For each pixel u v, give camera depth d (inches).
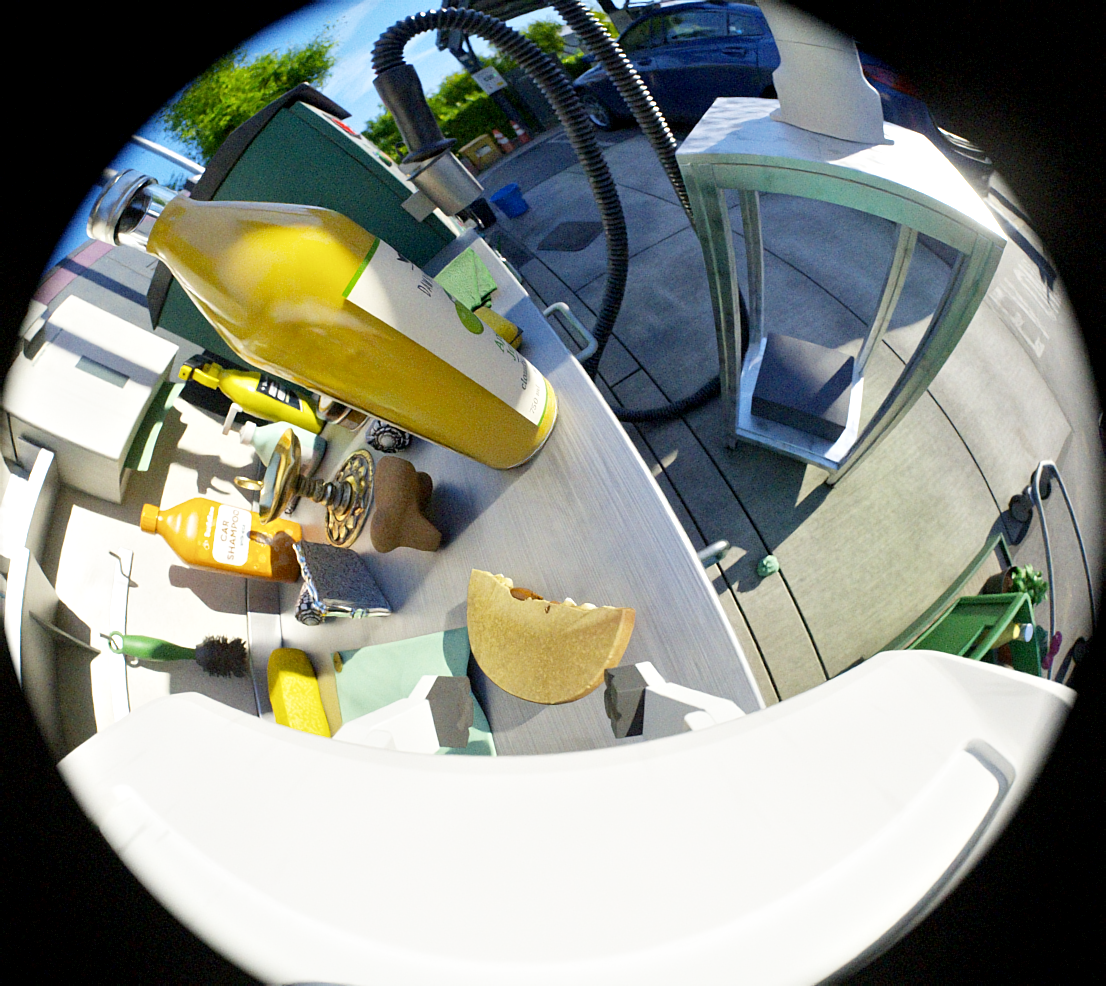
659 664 5.81
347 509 12.81
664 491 40.98
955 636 10.46
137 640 5.99
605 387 49.29
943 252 17.55
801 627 28.67
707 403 40.55
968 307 4.26
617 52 5.66
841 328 31.58
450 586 8.92
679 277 47.31
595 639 5.15
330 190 11.06
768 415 29.98
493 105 110.53
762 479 34.93
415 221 15.77
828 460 26.83
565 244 64.89
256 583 15.50
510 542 8.26
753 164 6.81
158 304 8.63
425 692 3.09
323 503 12.19
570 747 6.13
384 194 13.11
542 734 6.52
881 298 15.61
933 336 7.49
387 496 8.23
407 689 8.42
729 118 7.29
